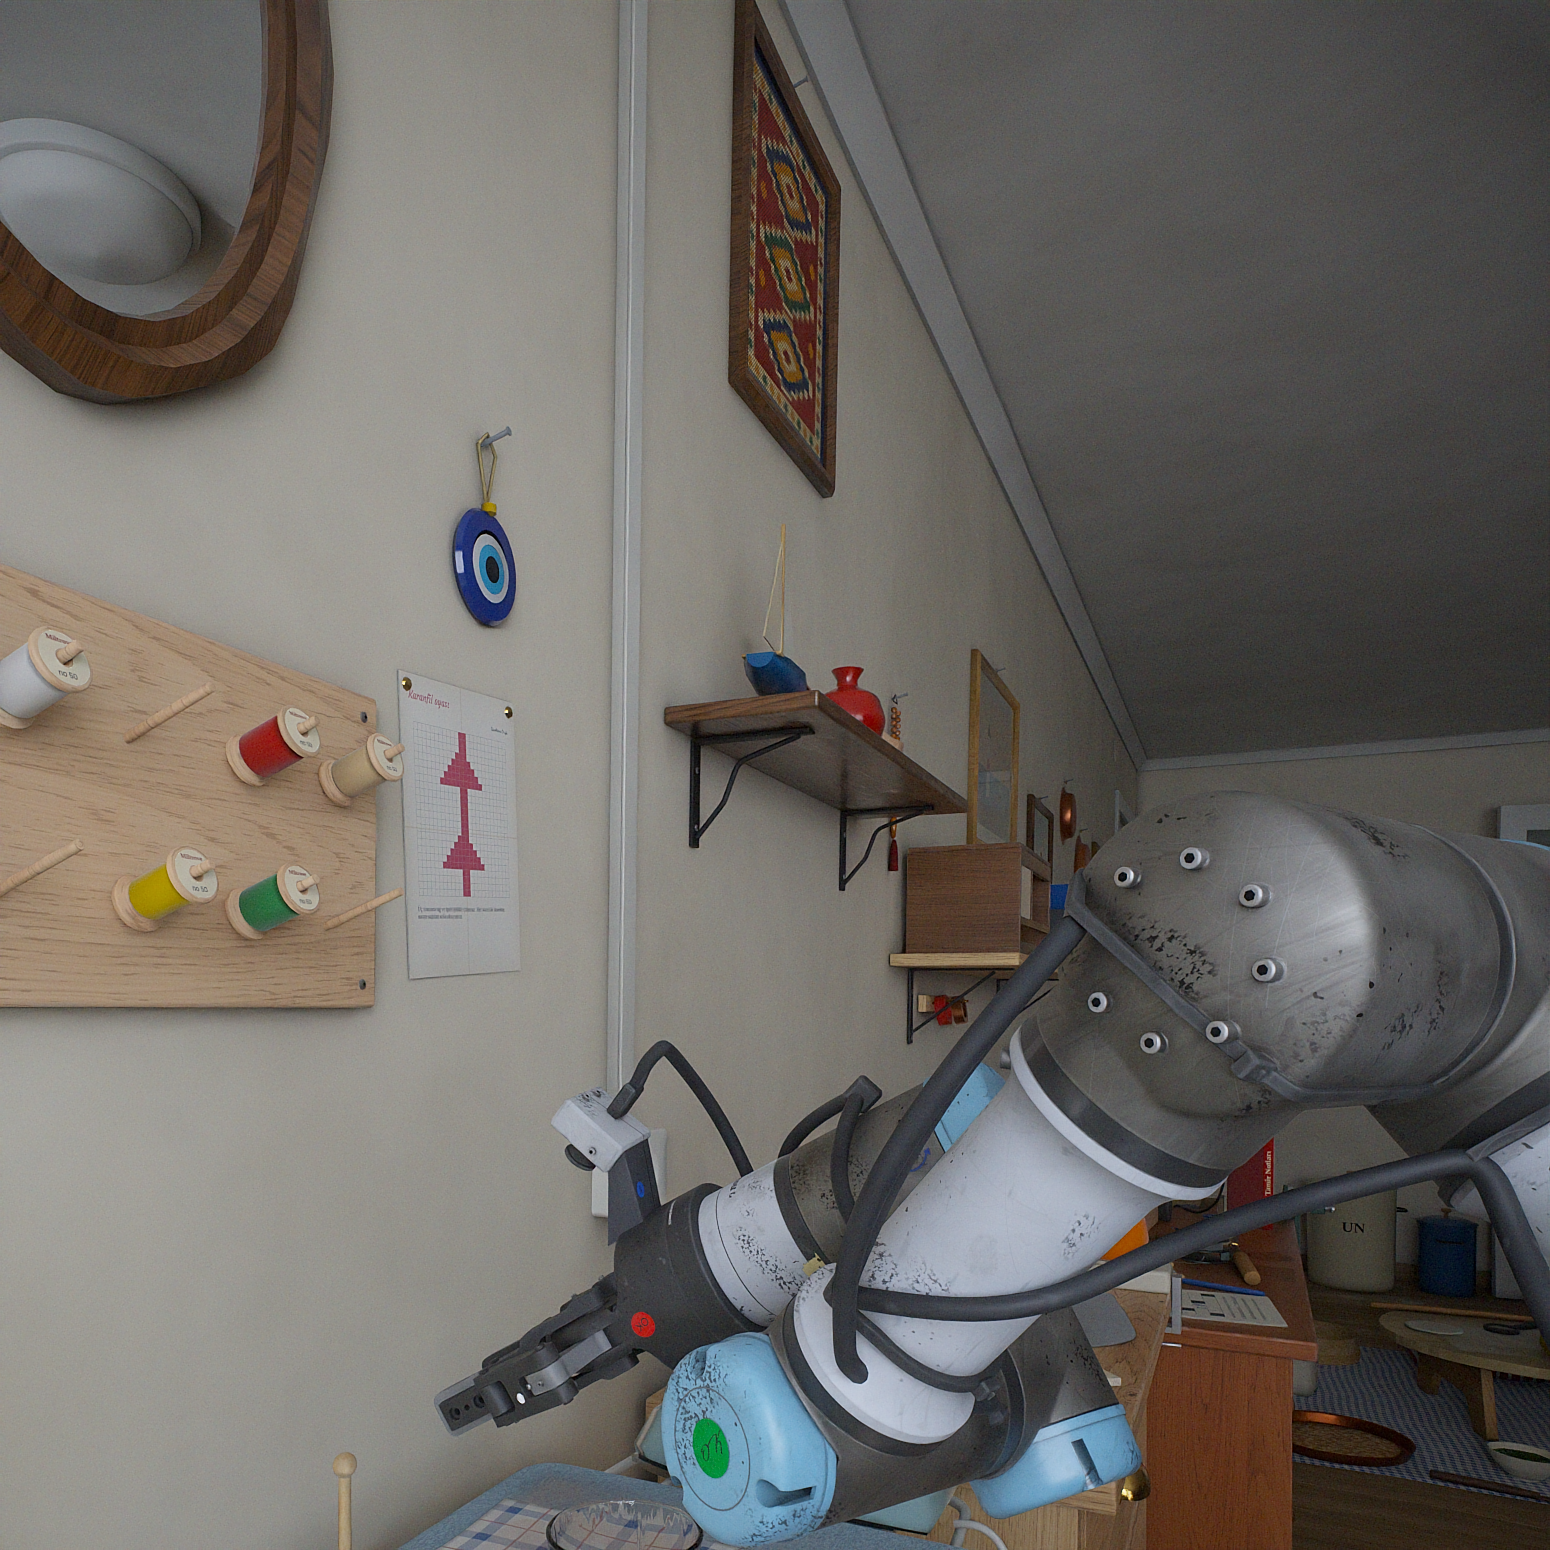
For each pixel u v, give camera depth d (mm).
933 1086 315
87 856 608
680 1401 411
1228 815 281
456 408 910
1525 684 4722
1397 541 3286
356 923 789
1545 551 3386
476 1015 939
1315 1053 267
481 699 939
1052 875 3545
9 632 570
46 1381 609
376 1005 831
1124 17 1598
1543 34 1721
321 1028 782
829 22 1561
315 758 754
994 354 2353
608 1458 1146
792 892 1596
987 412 2532
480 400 938
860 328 1822
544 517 1023
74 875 602
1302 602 3769
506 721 971
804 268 1575
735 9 1371
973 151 1807
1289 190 1913
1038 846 3383
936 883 2058
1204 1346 1795
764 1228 523
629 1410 1185
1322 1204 323
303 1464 775
